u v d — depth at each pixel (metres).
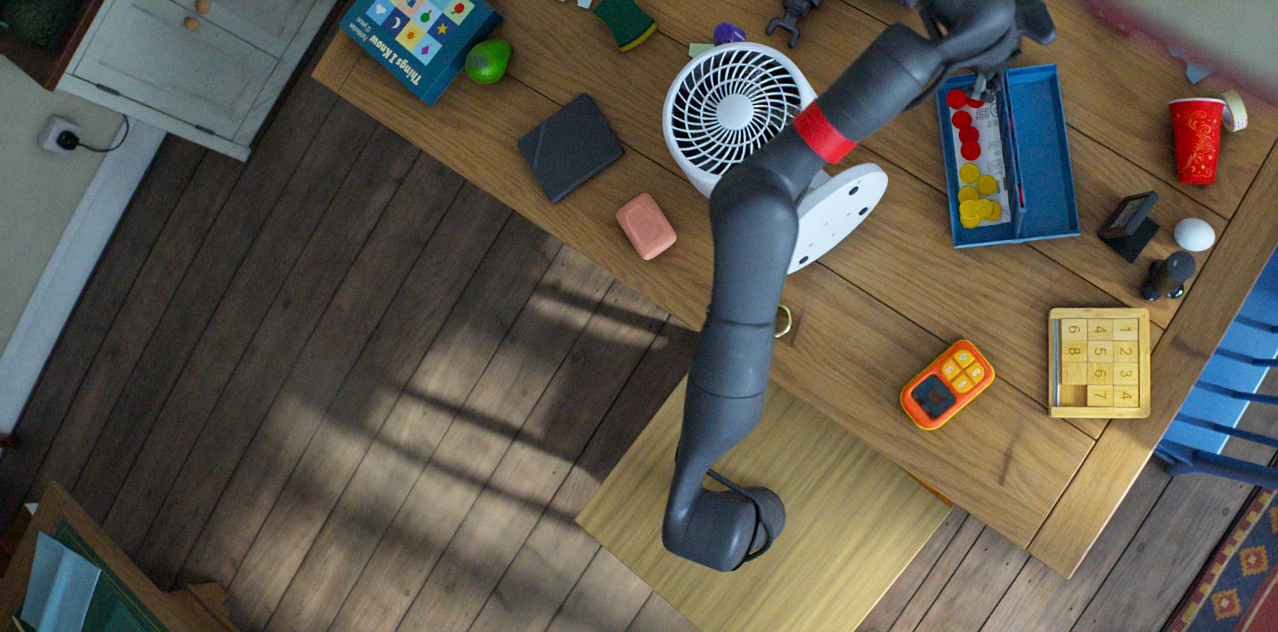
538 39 1.692
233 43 2.484
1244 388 1.589
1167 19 0.226
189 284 2.777
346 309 2.614
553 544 2.390
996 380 1.431
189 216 2.802
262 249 2.713
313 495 2.589
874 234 1.502
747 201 1.059
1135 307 1.384
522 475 2.429
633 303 2.393
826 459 1.571
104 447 2.816
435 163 2.582
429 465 2.501
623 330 2.393
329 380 2.608
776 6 1.580
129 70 2.267
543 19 1.693
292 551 2.593
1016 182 1.261
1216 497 1.987
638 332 2.383
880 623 2.161
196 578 2.676
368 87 1.780
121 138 2.740
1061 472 1.392
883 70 1.016
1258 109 1.356
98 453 2.821
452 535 2.466
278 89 2.713
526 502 2.419
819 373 1.505
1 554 2.331
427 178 2.584
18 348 2.806
